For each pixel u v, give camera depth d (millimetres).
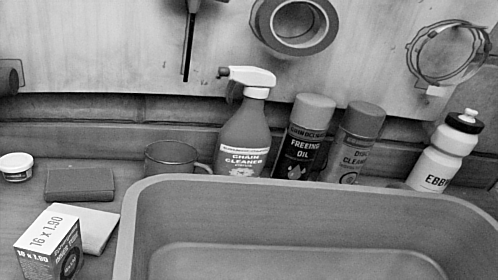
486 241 388
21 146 748
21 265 460
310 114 544
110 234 576
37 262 441
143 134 700
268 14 444
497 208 626
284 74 556
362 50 497
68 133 714
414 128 625
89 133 710
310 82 559
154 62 570
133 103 674
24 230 600
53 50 568
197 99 653
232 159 620
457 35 445
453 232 437
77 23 528
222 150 617
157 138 704
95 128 700
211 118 681
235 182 450
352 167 595
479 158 630
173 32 526
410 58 489
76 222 464
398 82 526
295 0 424
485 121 580
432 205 433
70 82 612
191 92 605
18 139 735
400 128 631
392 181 695
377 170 693
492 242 379
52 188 649
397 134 643
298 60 532
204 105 661
